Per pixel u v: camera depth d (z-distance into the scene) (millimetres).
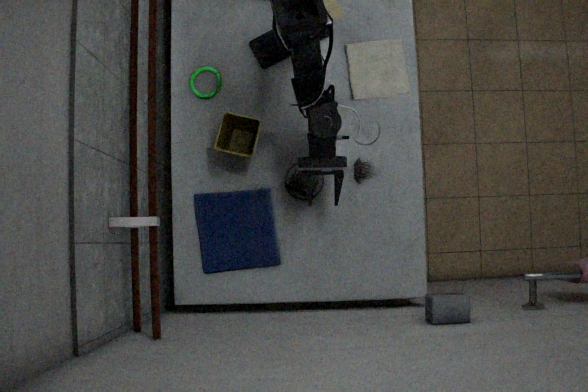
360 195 1536
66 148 933
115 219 1113
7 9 724
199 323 1331
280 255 1528
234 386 728
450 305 1185
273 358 906
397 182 1538
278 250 1520
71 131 944
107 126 1125
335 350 957
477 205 2431
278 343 1043
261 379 764
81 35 980
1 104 711
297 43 1213
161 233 1568
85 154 998
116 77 1187
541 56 2469
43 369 804
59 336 871
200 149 1546
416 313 1384
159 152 1573
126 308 1210
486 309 1386
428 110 2456
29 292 776
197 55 1561
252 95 1554
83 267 969
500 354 850
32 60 803
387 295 1520
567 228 2423
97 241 1047
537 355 823
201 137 1548
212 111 1552
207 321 1364
